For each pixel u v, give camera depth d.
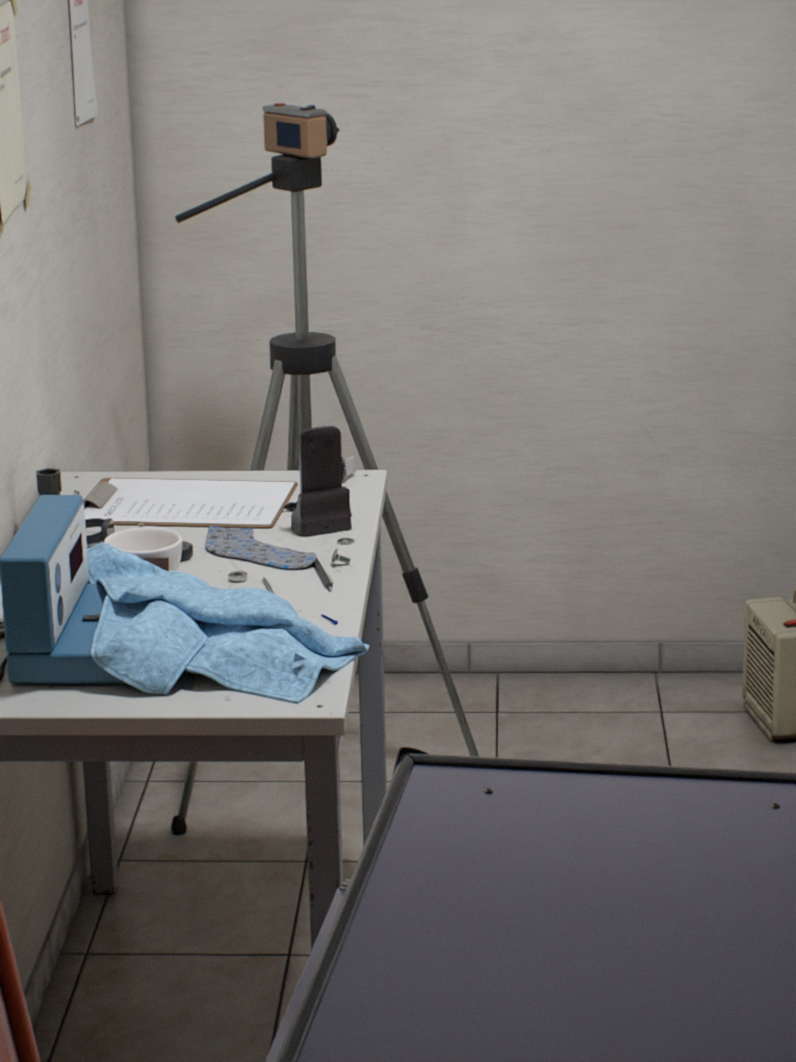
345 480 3.609
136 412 4.494
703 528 4.664
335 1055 1.419
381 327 4.560
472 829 1.718
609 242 4.484
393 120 4.426
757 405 4.576
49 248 3.653
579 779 1.798
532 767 1.816
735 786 1.779
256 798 4.226
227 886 3.896
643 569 4.699
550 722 4.532
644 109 4.397
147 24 4.389
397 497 4.673
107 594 2.962
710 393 4.572
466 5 4.349
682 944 1.543
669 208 4.456
